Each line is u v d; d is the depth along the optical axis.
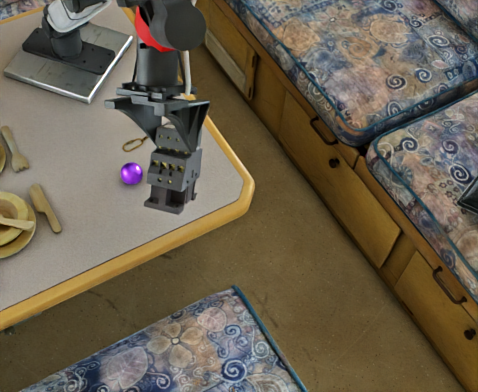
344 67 1.782
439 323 1.725
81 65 1.372
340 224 2.047
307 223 2.045
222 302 1.423
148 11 0.814
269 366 1.346
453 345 1.706
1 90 1.357
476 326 1.575
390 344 1.842
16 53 1.418
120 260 1.160
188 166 0.959
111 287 1.888
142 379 1.315
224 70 2.358
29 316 1.115
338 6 1.911
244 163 2.157
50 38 1.319
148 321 1.838
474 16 1.810
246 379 1.325
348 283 1.940
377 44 1.841
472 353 1.639
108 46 1.420
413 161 1.619
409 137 1.656
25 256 1.151
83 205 1.216
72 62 1.375
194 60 2.400
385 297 1.921
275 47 1.863
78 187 1.237
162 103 0.840
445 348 1.749
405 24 1.883
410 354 1.828
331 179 1.937
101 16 1.496
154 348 1.354
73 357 1.768
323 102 1.751
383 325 1.872
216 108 2.279
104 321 1.830
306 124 1.933
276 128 2.171
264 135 2.226
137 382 1.311
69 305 1.849
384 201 1.718
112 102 0.885
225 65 2.269
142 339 1.366
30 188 1.221
